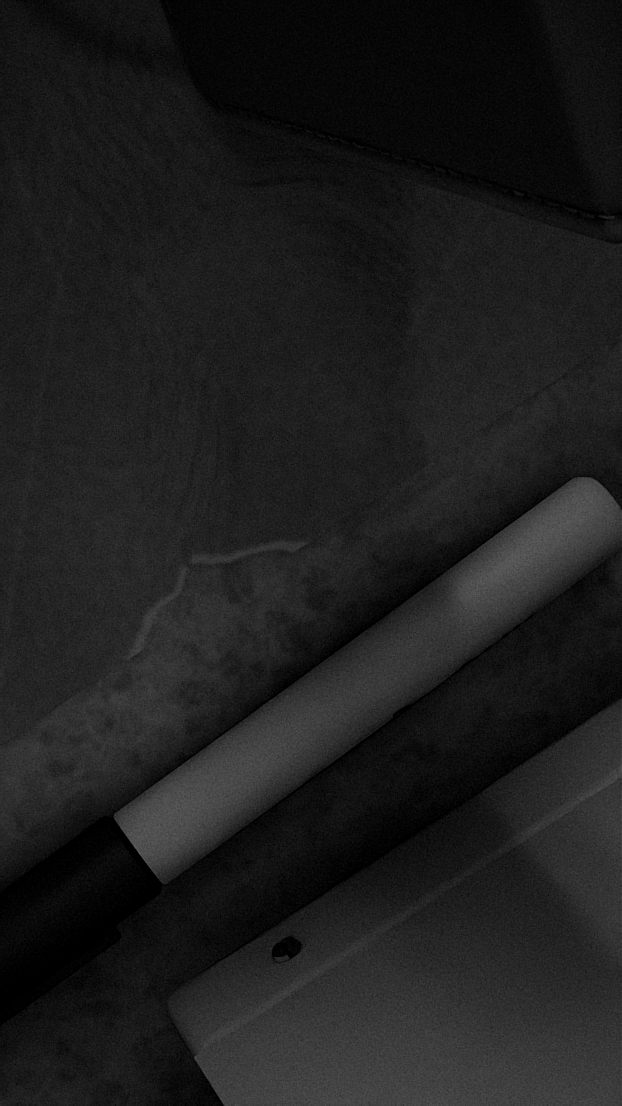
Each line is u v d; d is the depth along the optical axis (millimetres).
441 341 346
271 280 335
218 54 303
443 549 359
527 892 333
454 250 343
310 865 370
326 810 367
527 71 225
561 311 352
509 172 240
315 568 353
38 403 329
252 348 337
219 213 329
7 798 348
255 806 348
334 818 368
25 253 321
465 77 238
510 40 225
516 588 351
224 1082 328
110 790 353
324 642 358
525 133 232
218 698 355
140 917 362
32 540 335
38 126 316
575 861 333
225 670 353
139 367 332
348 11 257
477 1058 308
